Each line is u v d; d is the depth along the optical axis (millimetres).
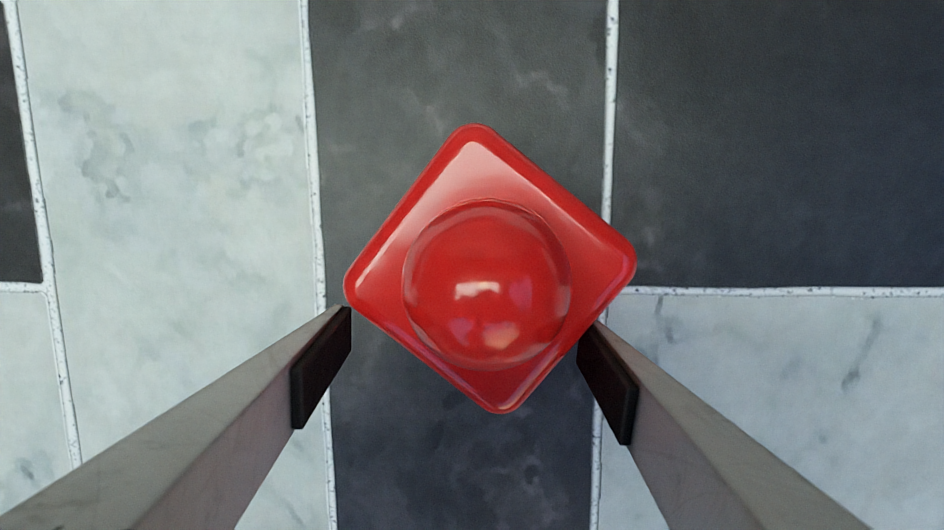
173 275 134
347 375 136
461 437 137
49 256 135
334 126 125
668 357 131
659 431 66
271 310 134
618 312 130
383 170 127
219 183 129
